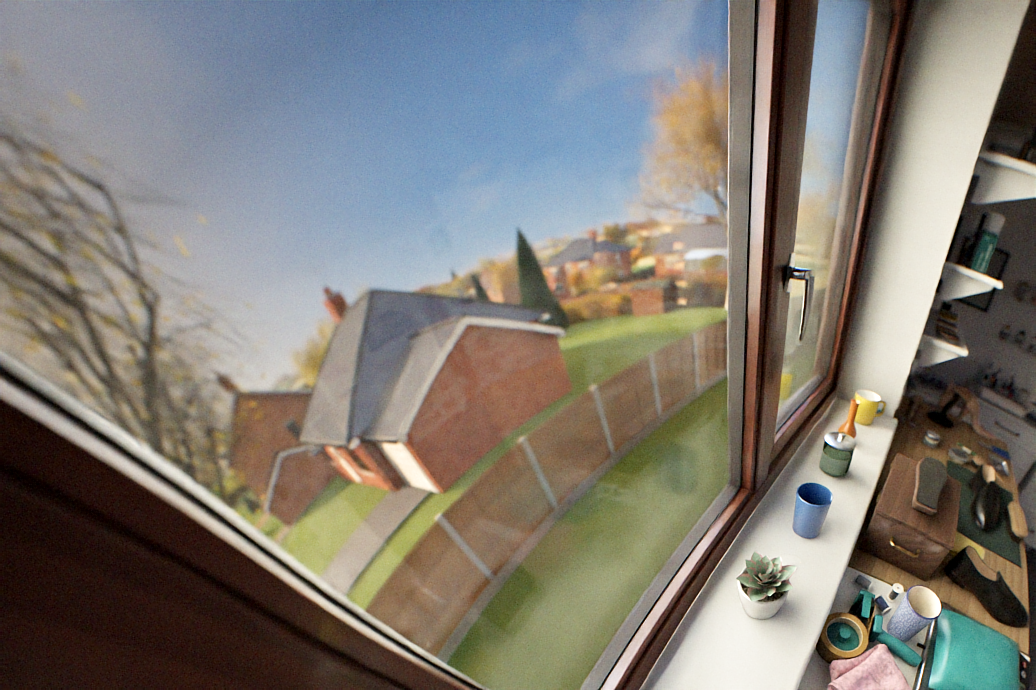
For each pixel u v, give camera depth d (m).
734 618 0.617
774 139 0.128
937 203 0.328
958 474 1.002
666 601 0.546
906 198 0.347
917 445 1.065
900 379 0.830
